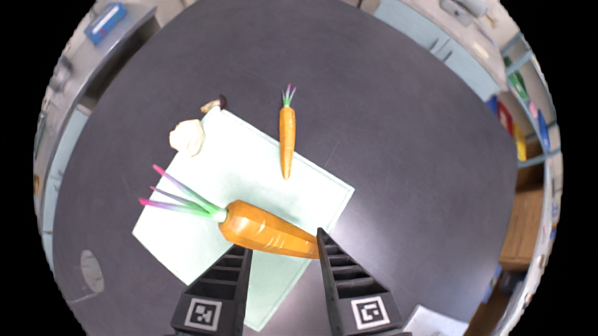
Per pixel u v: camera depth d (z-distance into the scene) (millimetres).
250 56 410
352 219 357
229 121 376
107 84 779
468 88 454
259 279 325
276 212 350
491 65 510
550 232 486
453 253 354
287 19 444
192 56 404
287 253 149
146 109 371
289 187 359
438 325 308
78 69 385
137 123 364
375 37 452
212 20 433
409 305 328
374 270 340
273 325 309
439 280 341
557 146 473
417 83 431
